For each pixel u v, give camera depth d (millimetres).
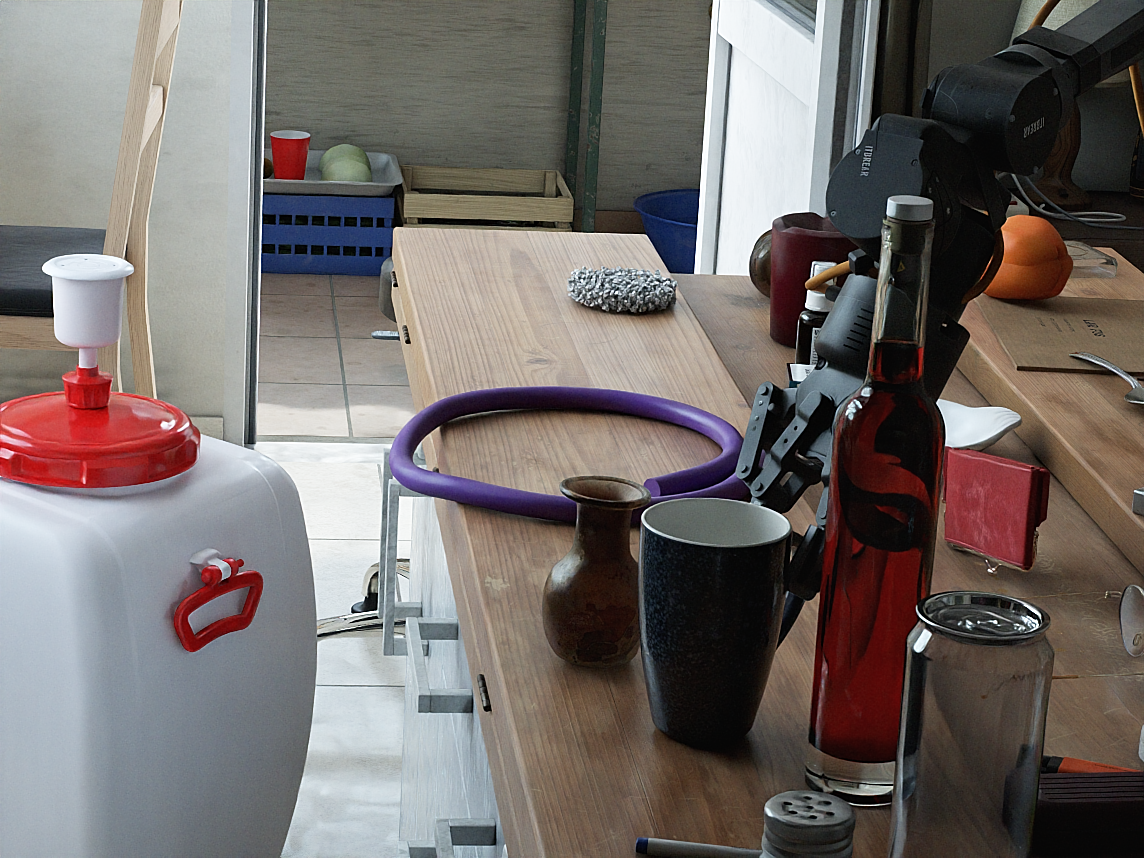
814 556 1534
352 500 4580
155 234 4649
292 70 6250
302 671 3199
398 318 2603
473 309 2427
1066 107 1589
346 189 5975
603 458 2036
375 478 4697
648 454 2052
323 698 3775
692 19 6317
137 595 2926
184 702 3008
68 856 2949
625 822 1442
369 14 6233
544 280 2541
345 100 6283
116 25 4544
